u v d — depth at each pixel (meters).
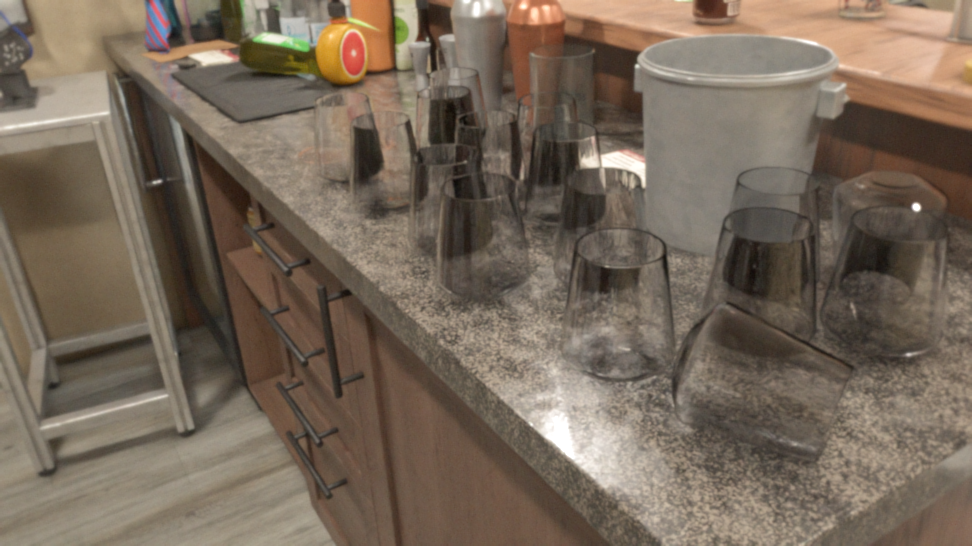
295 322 1.387
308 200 1.045
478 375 0.676
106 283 2.430
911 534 0.611
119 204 1.796
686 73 0.771
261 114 1.390
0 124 1.670
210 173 1.815
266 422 2.137
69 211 2.301
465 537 0.953
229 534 1.785
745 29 1.097
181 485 1.935
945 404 0.611
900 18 1.110
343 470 1.355
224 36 2.069
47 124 1.675
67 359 2.453
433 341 0.735
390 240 0.923
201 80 1.630
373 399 1.089
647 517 0.523
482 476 0.854
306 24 1.698
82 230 2.338
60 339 2.300
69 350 2.300
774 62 0.899
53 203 2.271
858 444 0.576
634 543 0.531
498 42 1.303
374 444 1.147
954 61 0.892
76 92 1.884
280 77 1.619
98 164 2.295
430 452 0.975
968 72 0.813
